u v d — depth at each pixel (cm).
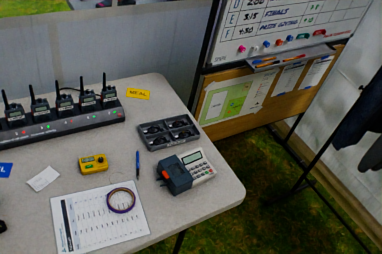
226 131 189.1
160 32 161.5
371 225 210.4
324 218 213.3
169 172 118.7
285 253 194.2
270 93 183.0
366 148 200.1
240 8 126.4
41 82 148.9
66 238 103.6
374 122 162.8
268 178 228.3
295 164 239.8
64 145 126.4
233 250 189.7
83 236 104.9
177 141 134.1
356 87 195.6
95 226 107.7
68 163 121.5
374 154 138.6
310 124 231.8
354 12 166.6
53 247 101.3
